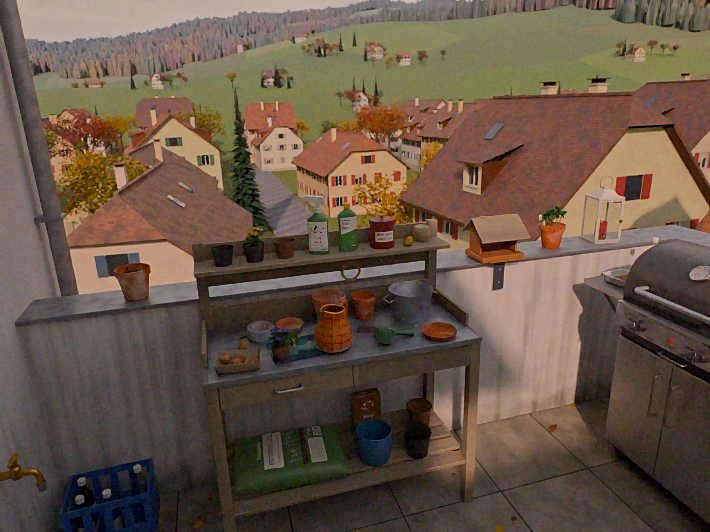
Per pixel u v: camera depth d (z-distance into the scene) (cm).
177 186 3347.5
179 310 224.4
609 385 314.5
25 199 232.1
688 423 211.4
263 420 252.3
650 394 223.9
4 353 191.9
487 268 264.1
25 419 203.8
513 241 265.1
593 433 282.2
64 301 224.2
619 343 243.7
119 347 221.6
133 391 229.0
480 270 263.2
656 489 241.0
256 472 212.4
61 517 205.1
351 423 254.0
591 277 265.6
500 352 282.5
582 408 304.9
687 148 2130.9
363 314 227.8
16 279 211.3
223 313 222.7
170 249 2374.5
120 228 2311.7
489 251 271.6
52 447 225.9
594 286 258.0
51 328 211.2
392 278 249.9
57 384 218.6
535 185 2182.1
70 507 218.7
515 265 268.5
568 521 224.5
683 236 294.4
